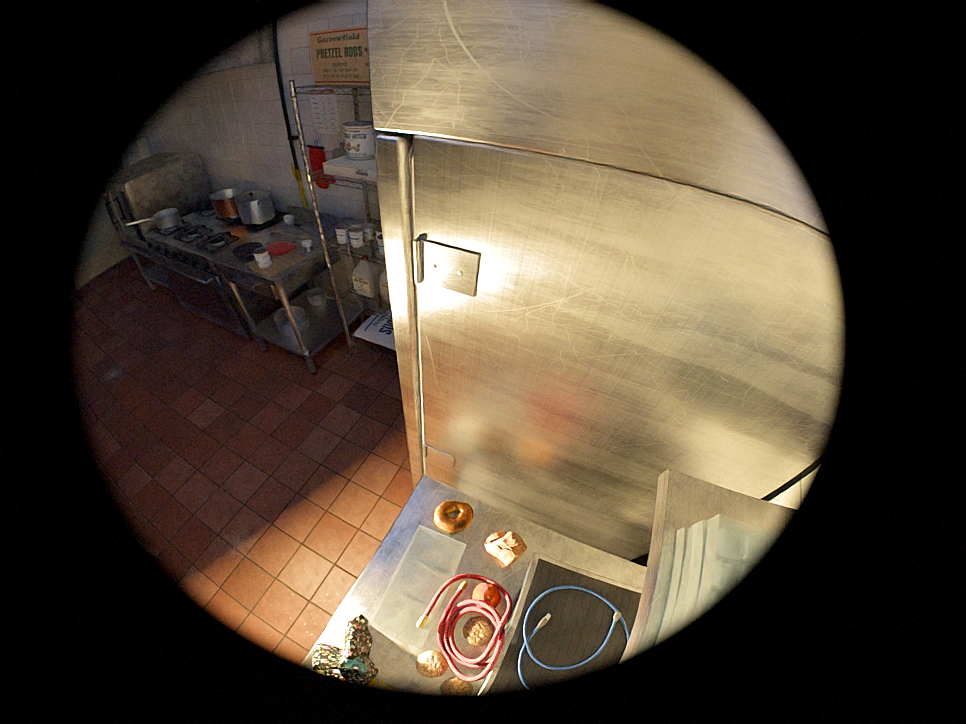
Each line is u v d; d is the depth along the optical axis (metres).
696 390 0.459
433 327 0.618
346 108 1.713
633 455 0.616
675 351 0.435
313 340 2.291
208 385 2.240
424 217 0.468
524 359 0.571
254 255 1.740
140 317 2.741
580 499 0.817
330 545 1.555
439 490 0.957
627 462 0.637
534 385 0.604
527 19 0.265
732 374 0.417
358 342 2.643
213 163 2.452
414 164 0.421
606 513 0.812
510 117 0.336
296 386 2.288
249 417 2.076
